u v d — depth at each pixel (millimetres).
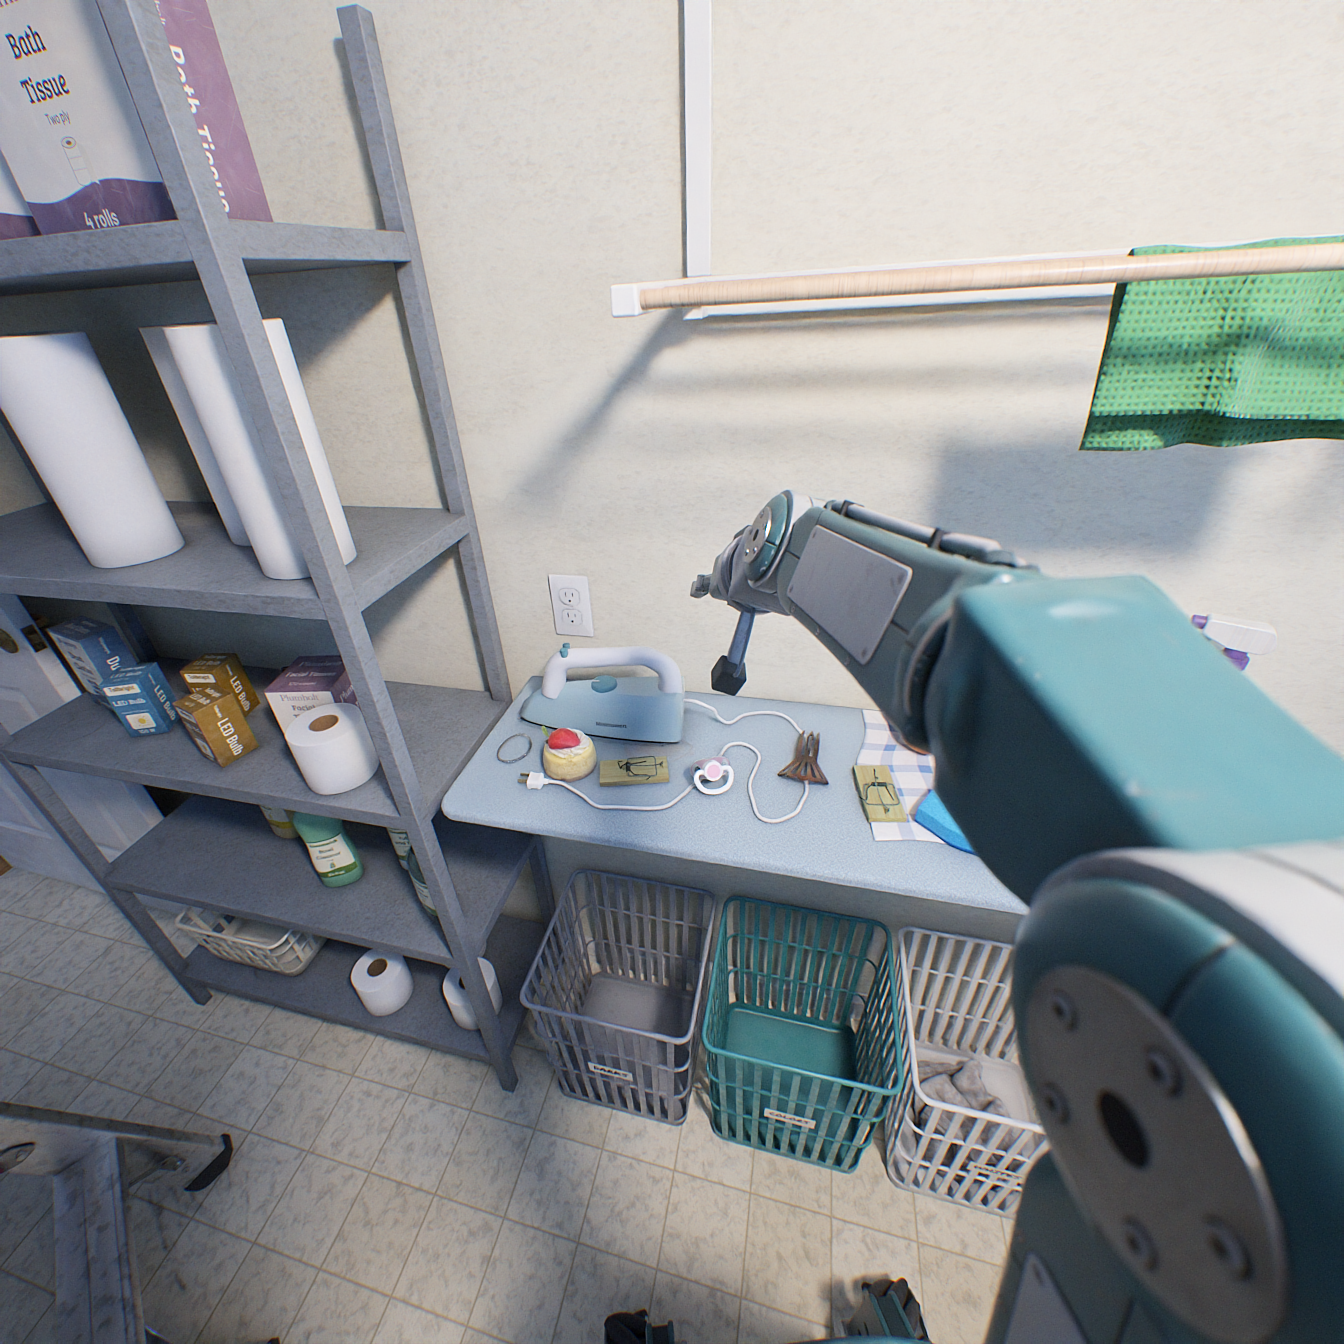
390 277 844
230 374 653
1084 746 148
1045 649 170
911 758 900
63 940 1785
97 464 791
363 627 760
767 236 714
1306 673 818
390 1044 1483
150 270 624
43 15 532
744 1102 1332
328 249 655
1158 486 747
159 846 1391
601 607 1044
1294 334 456
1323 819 127
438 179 767
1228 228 615
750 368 792
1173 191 611
